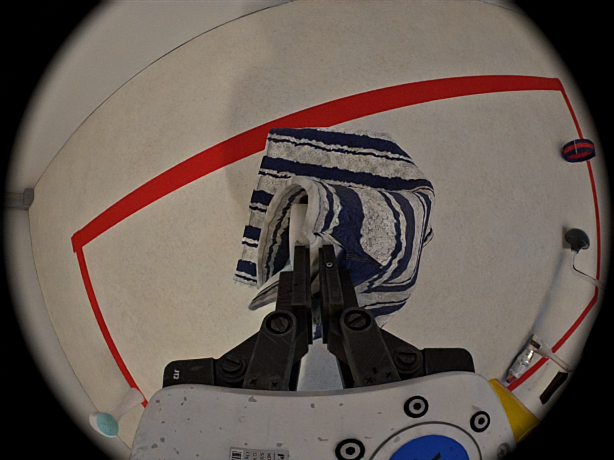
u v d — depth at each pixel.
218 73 0.268
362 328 0.072
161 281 0.280
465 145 0.250
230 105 0.268
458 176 0.252
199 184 0.272
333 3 0.254
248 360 0.066
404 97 0.253
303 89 0.262
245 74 0.266
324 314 0.082
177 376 0.059
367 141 0.237
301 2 0.257
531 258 0.244
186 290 0.277
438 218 0.255
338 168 0.248
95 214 0.288
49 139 0.245
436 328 0.258
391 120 0.256
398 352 0.065
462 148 0.250
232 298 0.273
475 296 0.253
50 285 0.310
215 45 0.268
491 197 0.249
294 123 0.263
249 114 0.266
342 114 0.259
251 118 0.266
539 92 0.230
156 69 0.275
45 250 0.308
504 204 0.247
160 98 0.275
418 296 0.259
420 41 0.248
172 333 0.281
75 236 0.294
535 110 0.234
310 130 0.246
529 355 0.219
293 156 0.253
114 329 0.291
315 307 0.111
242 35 0.265
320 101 0.261
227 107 0.268
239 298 0.272
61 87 0.173
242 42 0.265
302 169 0.251
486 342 0.252
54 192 0.300
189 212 0.274
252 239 0.265
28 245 0.304
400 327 0.261
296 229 0.124
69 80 0.176
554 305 0.239
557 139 0.231
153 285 0.281
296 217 0.127
